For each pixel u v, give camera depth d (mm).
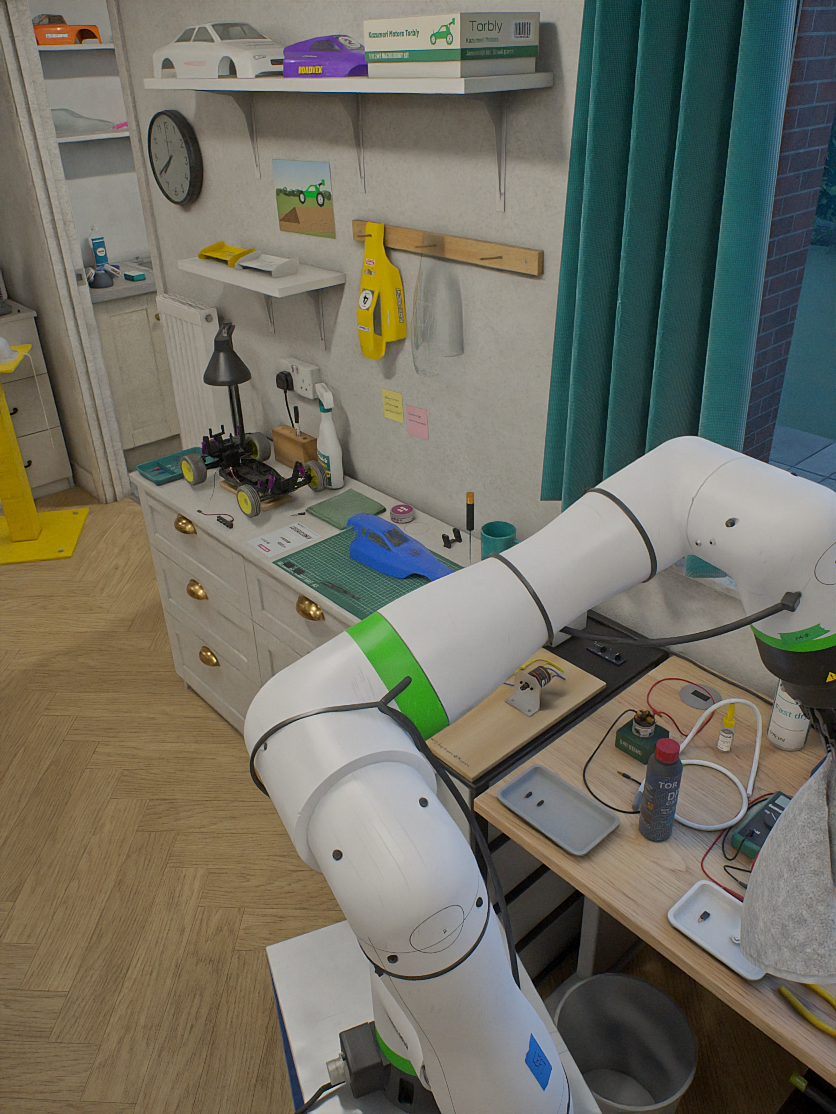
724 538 763
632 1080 1755
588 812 1398
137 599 3377
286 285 2064
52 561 3654
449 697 759
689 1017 1868
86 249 4318
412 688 745
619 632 1823
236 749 2632
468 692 768
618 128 1331
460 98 1694
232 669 2467
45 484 4185
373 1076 1047
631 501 811
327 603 1883
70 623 3248
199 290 2729
